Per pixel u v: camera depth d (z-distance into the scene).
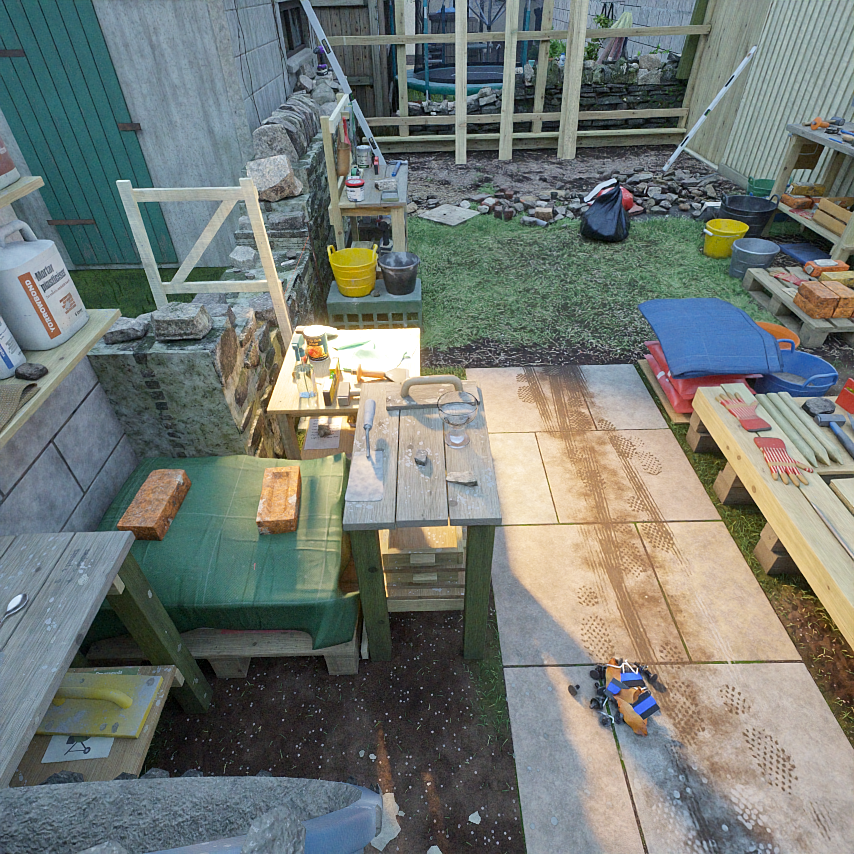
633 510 2.193
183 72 3.395
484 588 1.479
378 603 1.519
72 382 1.661
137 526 1.501
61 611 1.061
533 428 2.610
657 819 1.397
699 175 5.676
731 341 2.437
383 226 3.365
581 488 2.294
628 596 1.890
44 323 1.328
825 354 3.057
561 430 2.590
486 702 1.627
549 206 4.903
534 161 6.408
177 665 1.437
